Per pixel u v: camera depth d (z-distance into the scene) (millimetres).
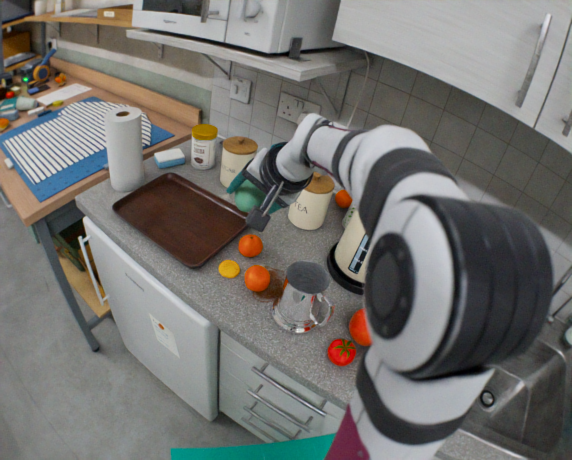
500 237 100
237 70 1097
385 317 119
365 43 540
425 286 100
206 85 1216
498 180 796
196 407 1232
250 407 911
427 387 111
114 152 856
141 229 835
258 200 589
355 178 189
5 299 1430
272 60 593
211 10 582
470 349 95
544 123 423
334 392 601
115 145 841
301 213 925
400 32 495
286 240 910
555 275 790
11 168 945
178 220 886
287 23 564
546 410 644
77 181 951
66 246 1426
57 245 1532
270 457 526
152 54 1290
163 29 672
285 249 883
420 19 463
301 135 358
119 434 1127
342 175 211
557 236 745
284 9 534
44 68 1566
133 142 863
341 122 991
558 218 724
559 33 332
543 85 395
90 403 1193
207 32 616
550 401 653
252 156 988
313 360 651
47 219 905
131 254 798
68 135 1149
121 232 819
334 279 827
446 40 458
